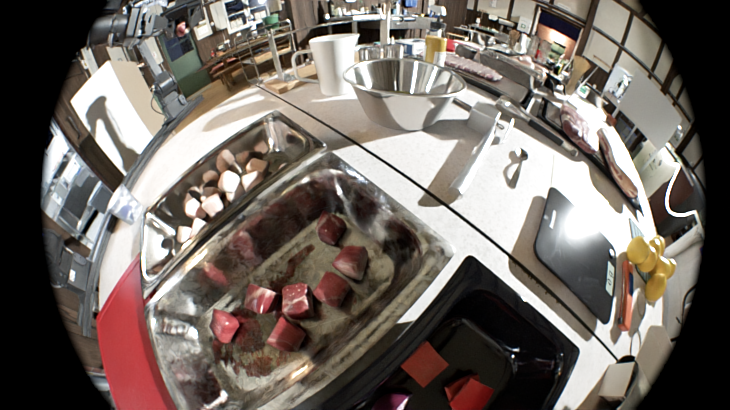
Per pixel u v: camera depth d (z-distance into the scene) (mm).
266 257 205
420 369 135
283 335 138
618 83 994
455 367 137
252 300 154
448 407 111
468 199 256
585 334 120
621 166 232
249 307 152
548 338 94
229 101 522
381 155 307
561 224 205
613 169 254
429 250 149
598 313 118
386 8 2048
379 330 116
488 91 487
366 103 306
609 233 200
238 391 112
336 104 416
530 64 742
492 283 130
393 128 338
